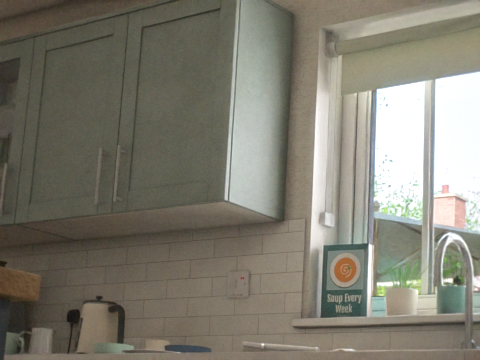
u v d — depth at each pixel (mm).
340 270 3469
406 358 2516
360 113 3719
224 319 3633
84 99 3835
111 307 3658
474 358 2417
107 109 3745
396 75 3569
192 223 3706
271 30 3641
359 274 3433
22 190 3911
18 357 3288
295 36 3741
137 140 3632
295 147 3631
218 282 3684
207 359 2859
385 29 3670
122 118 3690
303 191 3570
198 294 3724
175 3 3666
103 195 3660
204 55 3539
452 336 3129
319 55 3667
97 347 3300
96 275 4034
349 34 3731
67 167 3807
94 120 3780
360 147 3687
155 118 3606
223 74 3463
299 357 2691
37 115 3957
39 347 3562
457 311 3191
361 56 3671
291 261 3525
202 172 3428
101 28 3859
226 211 3495
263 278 3576
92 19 3899
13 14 4667
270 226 3608
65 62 3942
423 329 3189
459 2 3424
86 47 3892
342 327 3363
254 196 3467
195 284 3742
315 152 3585
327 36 3714
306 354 2681
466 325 3008
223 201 3369
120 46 3779
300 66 3698
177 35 3634
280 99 3642
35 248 4266
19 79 4066
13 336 3640
